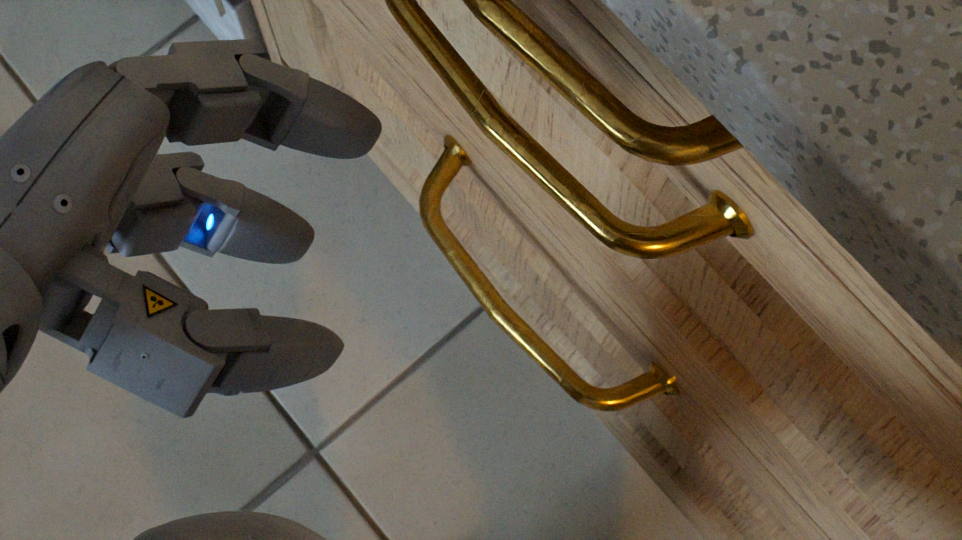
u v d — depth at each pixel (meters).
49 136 0.505
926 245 0.366
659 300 0.769
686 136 0.491
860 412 0.631
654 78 0.569
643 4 0.409
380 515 1.215
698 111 0.554
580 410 1.242
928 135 0.376
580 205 0.590
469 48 0.751
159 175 0.596
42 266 0.489
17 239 0.487
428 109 0.902
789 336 0.643
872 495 0.688
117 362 0.510
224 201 0.601
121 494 1.226
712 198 0.590
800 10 0.389
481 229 1.005
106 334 0.512
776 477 0.794
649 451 1.022
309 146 0.583
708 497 0.965
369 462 1.231
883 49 0.385
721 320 0.700
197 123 0.555
